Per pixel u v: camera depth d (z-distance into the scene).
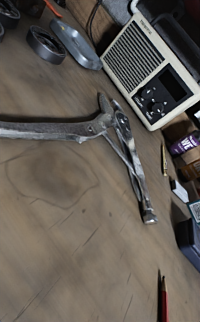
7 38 0.229
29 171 0.146
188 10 0.393
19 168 0.141
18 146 0.152
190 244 0.230
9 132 0.149
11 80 0.191
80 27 0.537
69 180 0.172
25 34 0.269
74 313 0.113
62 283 0.117
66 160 0.184
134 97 0.411
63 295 0.114
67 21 0.473
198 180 0.520
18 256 0.108
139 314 0.145
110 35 0.515
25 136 0.159
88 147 0.223
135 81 0.398
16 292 0.098
